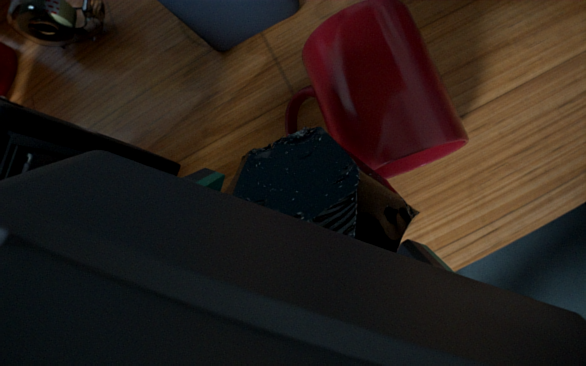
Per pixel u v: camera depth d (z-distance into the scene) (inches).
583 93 9.18
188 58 12.11
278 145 5.32
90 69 13.07
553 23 9.60
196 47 12.10
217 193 2.01
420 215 9.79
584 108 9.13
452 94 10.02
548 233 39.52
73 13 12.17
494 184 9.46
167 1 8.30
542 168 9.21
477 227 9.41
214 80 11.77
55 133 6.68
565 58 9.41
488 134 9.66
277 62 11.35
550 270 38.92
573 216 39.07
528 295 39.13
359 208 4.06
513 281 39.74
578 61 9.31
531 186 9.22
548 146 9.24
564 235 39.05
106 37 13.12
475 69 9.96
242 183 4.90
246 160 5.26
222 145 11.39
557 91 9.36
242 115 11.37
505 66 9.78
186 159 11.60
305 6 11.40
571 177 9.00
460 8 10.28
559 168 9.11
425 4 10.54
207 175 4.10
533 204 9.15
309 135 5.32
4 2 14.05
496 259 40.51
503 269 40.18
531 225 9.10
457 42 10.17
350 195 4.12
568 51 9.41
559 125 9.24
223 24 10.17
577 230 38.76
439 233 9.61
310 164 4.80
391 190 4.79
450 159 9.80
